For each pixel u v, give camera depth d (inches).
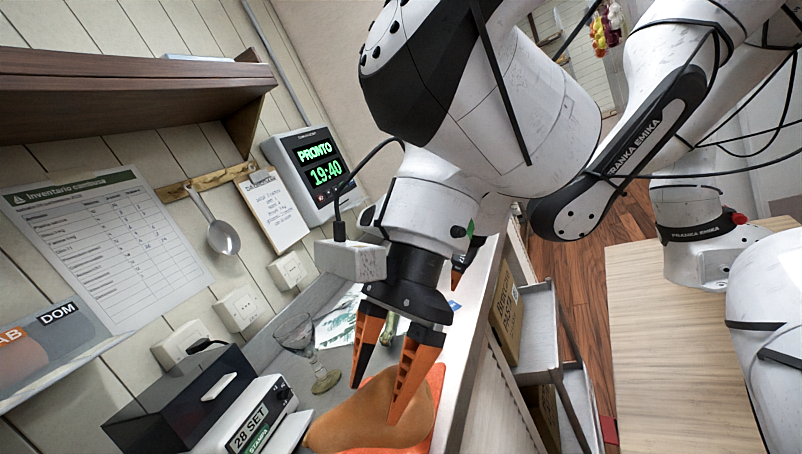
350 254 10.21
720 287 29.61
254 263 37.57
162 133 33.20
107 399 25.00
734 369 23.52
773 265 9.39
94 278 26.01
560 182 10.31
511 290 46.29
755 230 29.62
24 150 25.19
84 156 27.73
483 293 30.07
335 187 48.28
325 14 51.08
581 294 84.01
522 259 71.51
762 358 8.07
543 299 49.33
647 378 25.19
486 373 28.12
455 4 6.90
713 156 28.79
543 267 102.69
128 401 25.87
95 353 20.97
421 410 11.97
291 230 41.52
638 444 21.64
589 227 19.25
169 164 32.89
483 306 28.97
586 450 37.88
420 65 7.40
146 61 24.60
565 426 47.11
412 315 11.98
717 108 24.84
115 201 28.40
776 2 16.14
